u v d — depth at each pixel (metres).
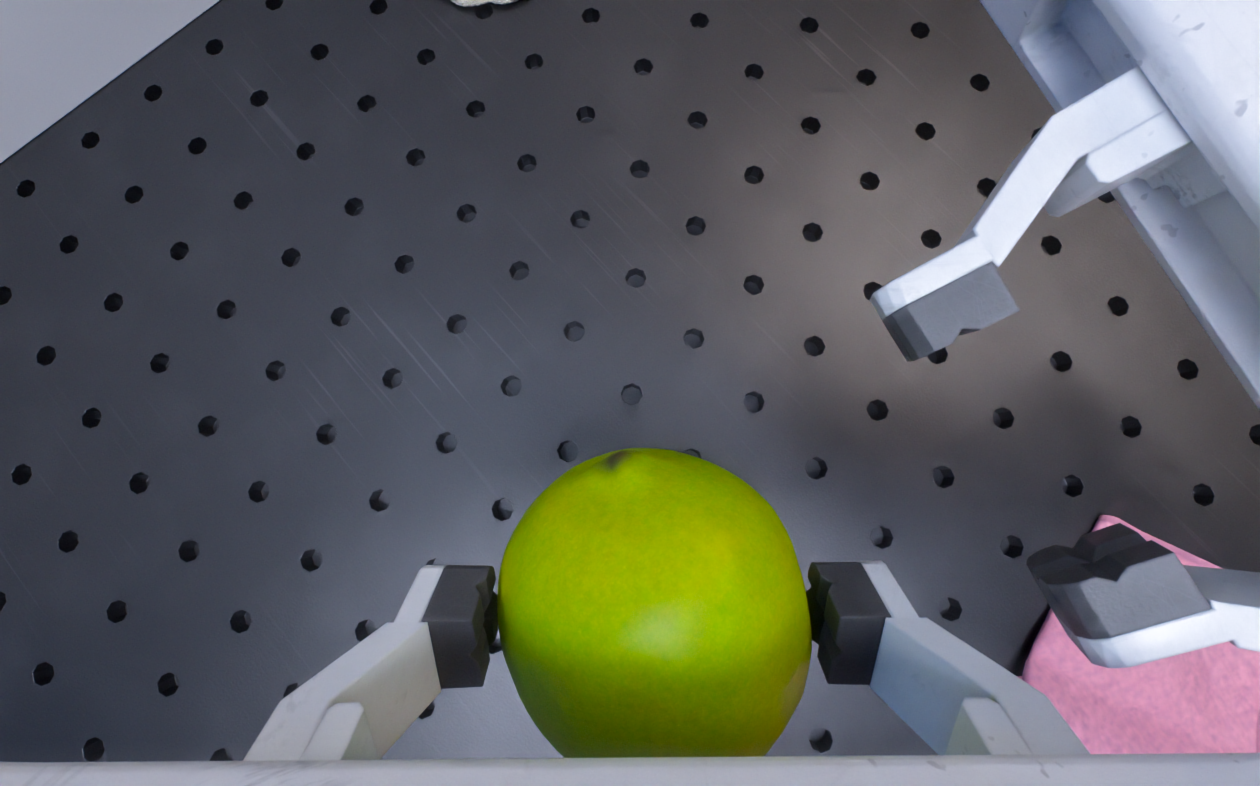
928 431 0.325
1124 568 0.088
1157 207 0.101
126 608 0.331
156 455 0.333
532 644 0.100
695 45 0.368
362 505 0.325
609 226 0.350
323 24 0.377
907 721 0.102
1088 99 0.086
